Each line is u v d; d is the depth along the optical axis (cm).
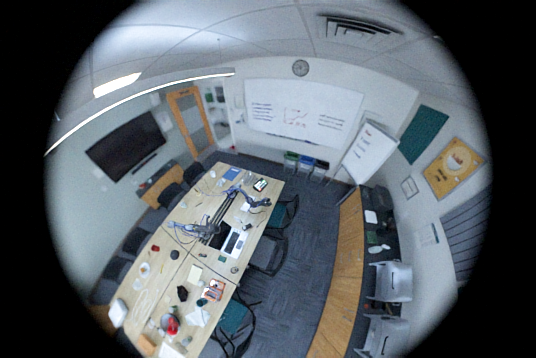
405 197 97.6
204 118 275.0
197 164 195.7
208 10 18.8
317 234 188.7
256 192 163.8
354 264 101.2
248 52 105.3
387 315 40.5
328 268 147.4
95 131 70.8
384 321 30.6
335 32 35.8
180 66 105.9
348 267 108.7
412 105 88.6
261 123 239.0
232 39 58.0
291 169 276.6
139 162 160.7
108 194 111.8
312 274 143.7
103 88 40.7
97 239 85.2
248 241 118.2
